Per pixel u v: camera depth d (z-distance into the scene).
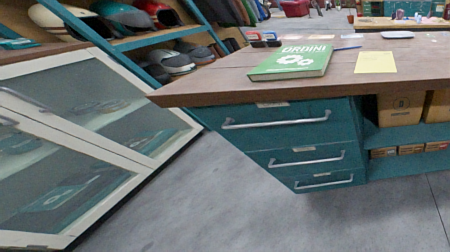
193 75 0.438
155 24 1.240
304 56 0.509
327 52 0.544
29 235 0.661
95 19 0.961
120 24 1.041
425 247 0.808
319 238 0.832
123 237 0.824
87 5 1.051
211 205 0.951
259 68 0.427
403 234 0.850
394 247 0.807
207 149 1.279
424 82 0.447
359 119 0.657
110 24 0.996
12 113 0.648
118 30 1.059
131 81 0.976
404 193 1.023
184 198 0.980
